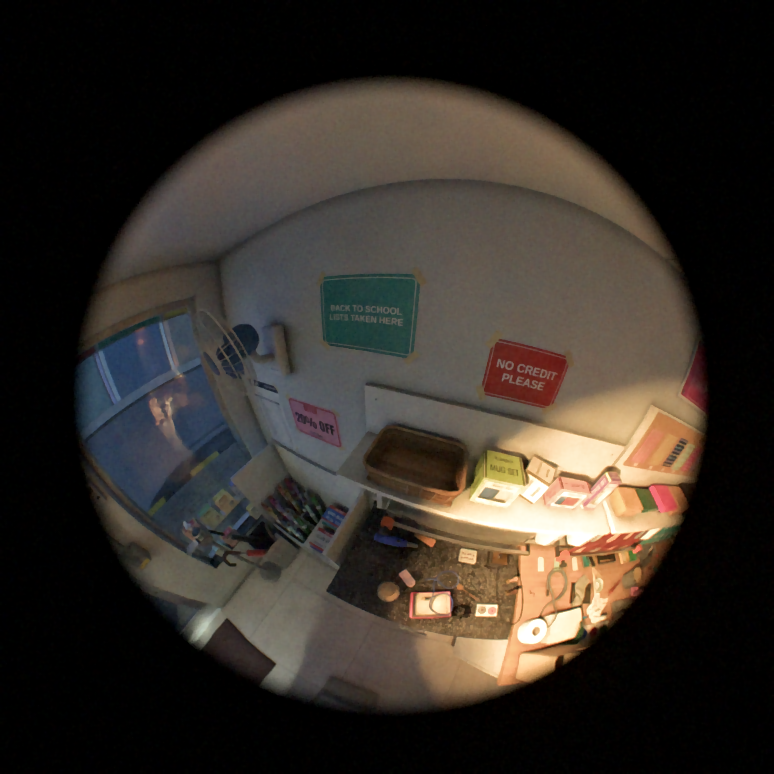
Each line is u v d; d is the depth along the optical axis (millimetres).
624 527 201
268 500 1077
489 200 223
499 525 348
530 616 339
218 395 833
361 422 662
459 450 502
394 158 173
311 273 451
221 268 573
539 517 339
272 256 461
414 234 320
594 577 344
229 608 568
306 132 82
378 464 512
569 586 384
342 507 1157
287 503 1280
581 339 278
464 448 481
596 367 283
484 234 269
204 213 179
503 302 326
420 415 526
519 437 435
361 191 290
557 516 327
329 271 432
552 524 312
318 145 118
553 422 393
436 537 535
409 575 638
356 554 723
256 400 944
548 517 332
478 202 234
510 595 472
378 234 344
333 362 579
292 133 75
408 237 328
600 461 343
